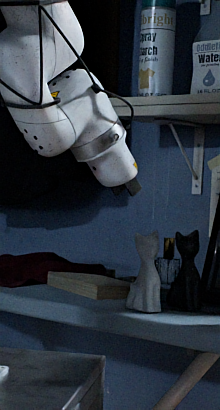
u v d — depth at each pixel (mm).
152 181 1606
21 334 1844
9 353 1012
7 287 1303
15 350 1032
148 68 1457
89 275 1354
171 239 1373
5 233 1882
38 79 948
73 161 1514
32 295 1225
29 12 932
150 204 1609
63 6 953
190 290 1139
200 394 1527
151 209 1607
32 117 972
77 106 1002
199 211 1533
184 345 1020
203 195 1528
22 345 1841
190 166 1508
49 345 1786
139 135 1629
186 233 1552
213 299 1189
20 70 939
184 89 1559
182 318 1073
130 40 1647
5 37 942
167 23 1455
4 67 943
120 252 1658
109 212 1678
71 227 1747
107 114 1028
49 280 1344
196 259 1536
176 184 1568
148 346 1608
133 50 1641
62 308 1156
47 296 1221
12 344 1863
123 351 1650
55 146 1001
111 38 1594
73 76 1013
